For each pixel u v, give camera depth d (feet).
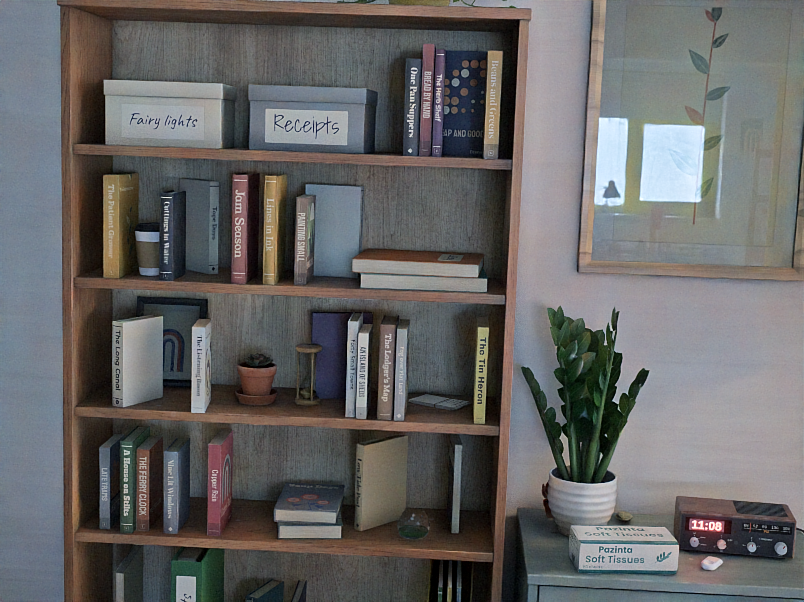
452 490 8.340
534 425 8.809
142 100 7.766
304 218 7.795
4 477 9.075
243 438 8.865
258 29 8.431
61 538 9.122
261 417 7.907
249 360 8.285
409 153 7.635
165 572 9.046
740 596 7.503
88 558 8.433
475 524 8.534
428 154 7.669
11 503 9.102
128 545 9.030
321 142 7.745
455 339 8.677
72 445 7.969
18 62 8.619
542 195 8.565
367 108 7.828
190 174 8.603
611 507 8.161
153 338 8.182
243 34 8.442
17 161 8.723
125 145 7.813
